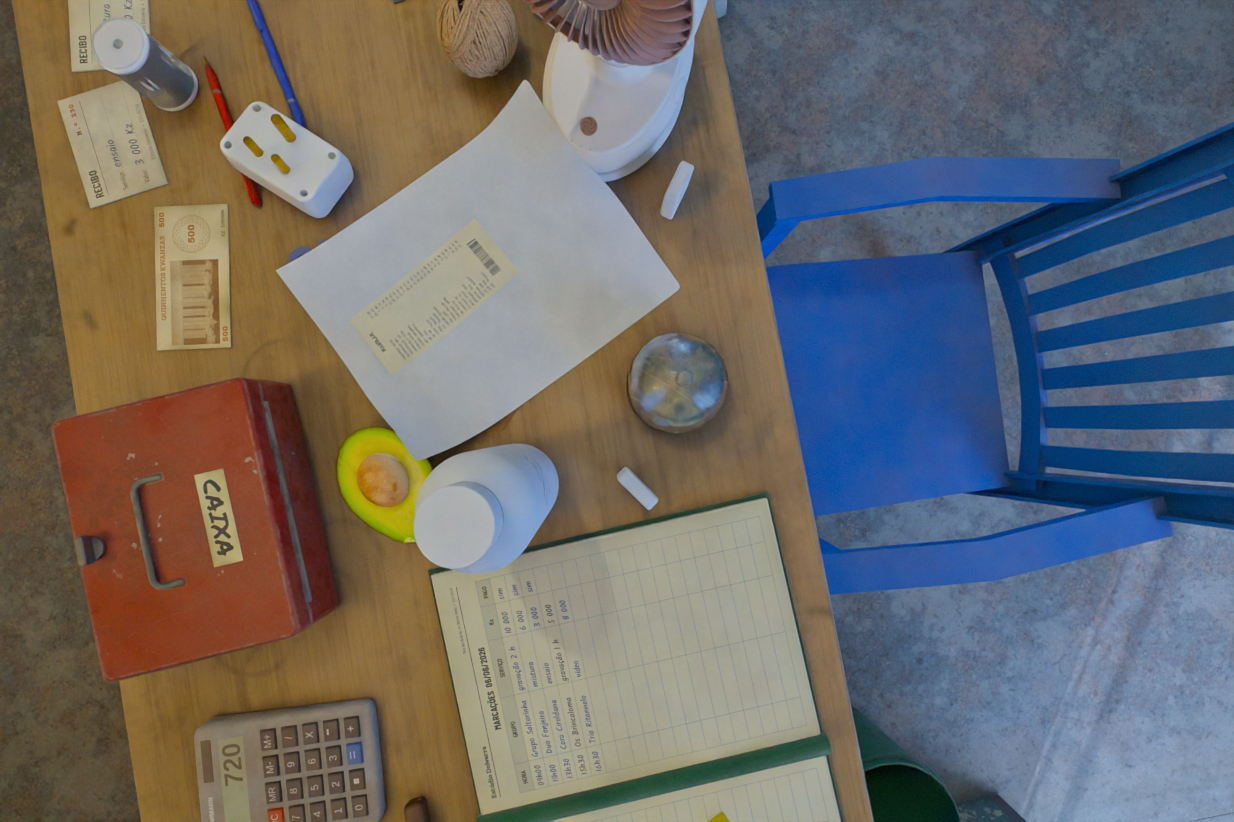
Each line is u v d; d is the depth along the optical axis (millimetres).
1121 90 1457
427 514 292
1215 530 1424
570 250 519
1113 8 1464
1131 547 1420
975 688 1405
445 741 504
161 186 517
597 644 500
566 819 495
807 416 995
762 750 495
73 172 517
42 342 1405
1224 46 1464
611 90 472
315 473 511
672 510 513
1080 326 867
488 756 495
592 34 371
